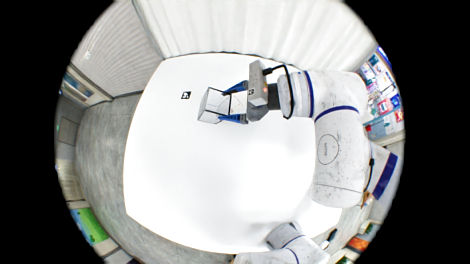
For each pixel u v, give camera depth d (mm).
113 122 1262
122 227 694
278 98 172
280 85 152
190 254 760
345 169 61
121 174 1027
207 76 483
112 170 1023
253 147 397
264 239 293
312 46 311
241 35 401
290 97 132
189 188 356
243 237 301
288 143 401
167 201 337
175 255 716
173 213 324
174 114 430
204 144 399
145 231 799
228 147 397
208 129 413
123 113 1302
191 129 413
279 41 389
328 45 239
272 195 350
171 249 754
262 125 419
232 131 412
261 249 274
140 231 777
